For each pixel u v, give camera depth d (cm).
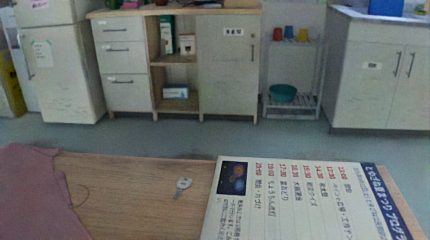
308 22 218.5
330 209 41.7
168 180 50.4
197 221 42.1
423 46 162.3
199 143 196.8
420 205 138.3
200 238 37.8
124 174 51.8
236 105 210.2
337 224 39.1
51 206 43.3
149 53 202.3
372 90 179.4
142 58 199.2
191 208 44.4
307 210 41.8
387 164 171.0
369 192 44.5
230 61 194.9
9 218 40.2
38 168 52.2
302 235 37.8
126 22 187.8
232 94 206.4
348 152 184.0
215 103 210.9
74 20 178.4
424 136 198.4
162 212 43.7
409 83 174.3
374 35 162.8
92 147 192.9
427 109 181.4
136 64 201.7
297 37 221.4
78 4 181.2
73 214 42.0
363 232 37.5
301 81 242.2
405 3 200.5
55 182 48.3
